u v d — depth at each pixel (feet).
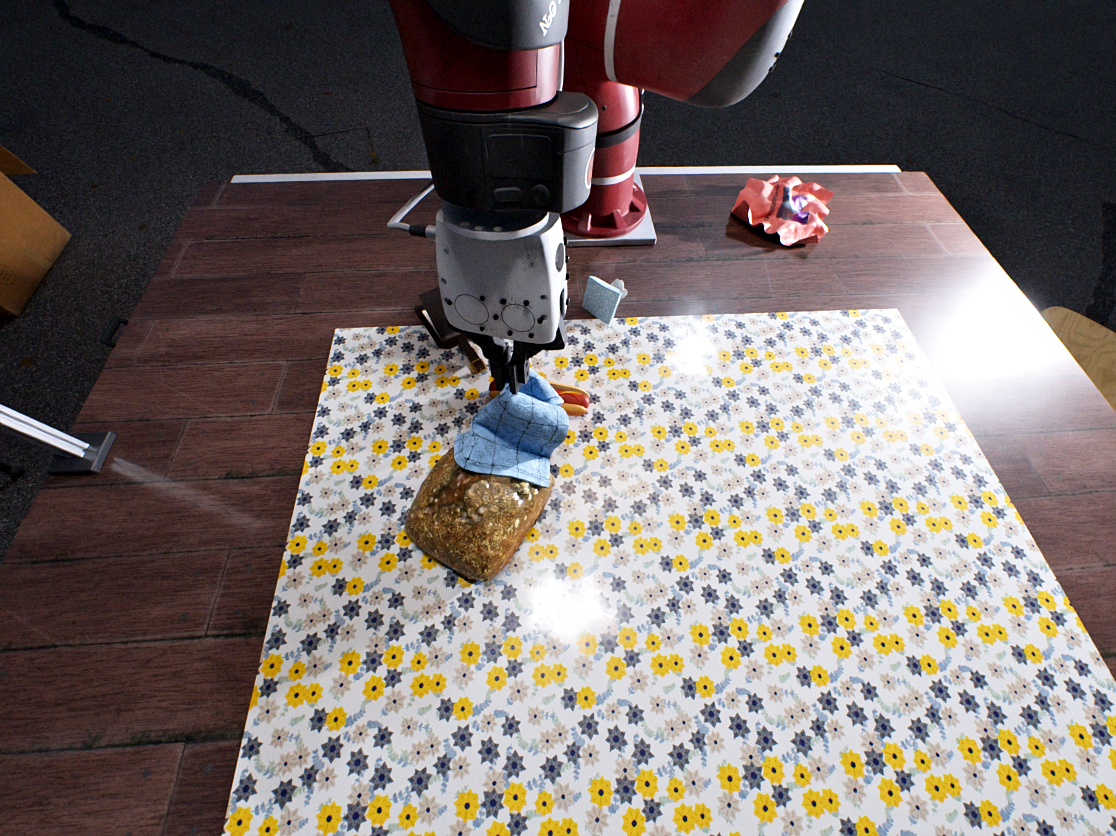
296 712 1.439
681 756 1.412
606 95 1.999
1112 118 9.379
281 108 8.515
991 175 8.090
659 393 2.103
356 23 10.525
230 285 2.375
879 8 12.023
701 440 1.984
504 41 0.643
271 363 2.128
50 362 5.435
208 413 1.983
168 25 10.263
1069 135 8.936
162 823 1.292
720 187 2.938
